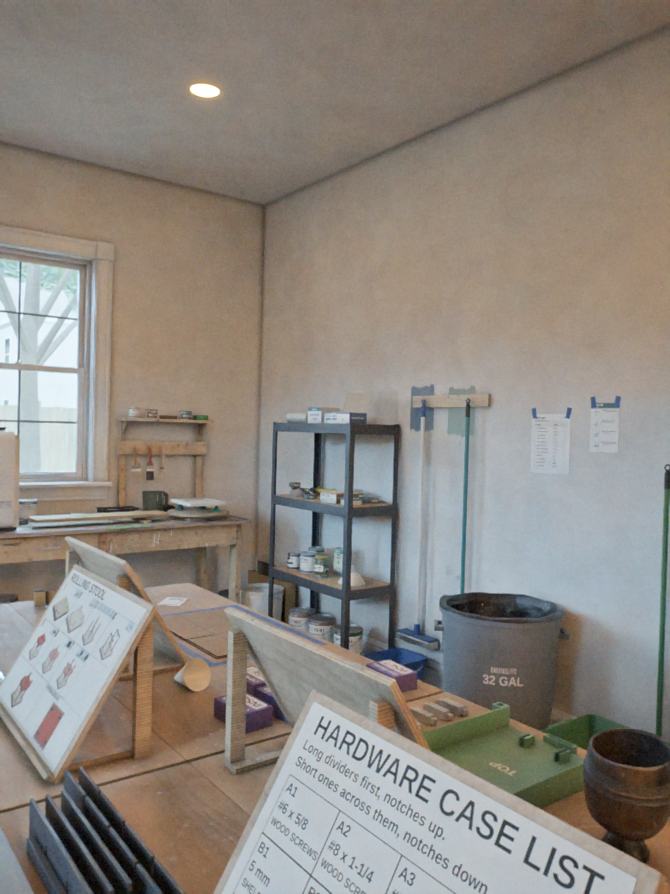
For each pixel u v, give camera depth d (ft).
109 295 15.714
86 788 3.642
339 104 12.325
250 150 14.481
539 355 11.334
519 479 11.616
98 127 13.559
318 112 12.659
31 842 3.269
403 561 13.791
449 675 10.386
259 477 18.074
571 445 10.849
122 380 16.011
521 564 11.564
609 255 10.381
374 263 14.589
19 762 4.186
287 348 17.121
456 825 2.186
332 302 15.712
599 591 10.444
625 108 10.209
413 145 13.709
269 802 2.754
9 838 3.422
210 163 15.257
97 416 15.668
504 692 9.850
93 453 15.637
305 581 14.168
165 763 4.223
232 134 13.713
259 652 4.171
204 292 17.128
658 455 9.757
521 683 9.844
